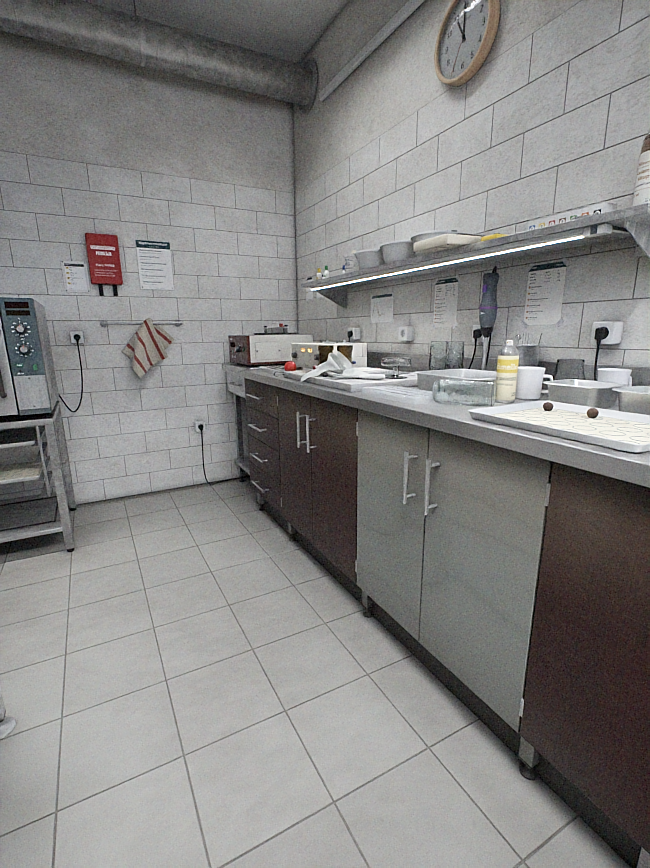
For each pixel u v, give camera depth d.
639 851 0.903
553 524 0.906
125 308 2.823
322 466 1.828
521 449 0.917
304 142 2.963
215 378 3.192
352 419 1.566
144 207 2.754
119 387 2.905
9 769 1.151
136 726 1.272
